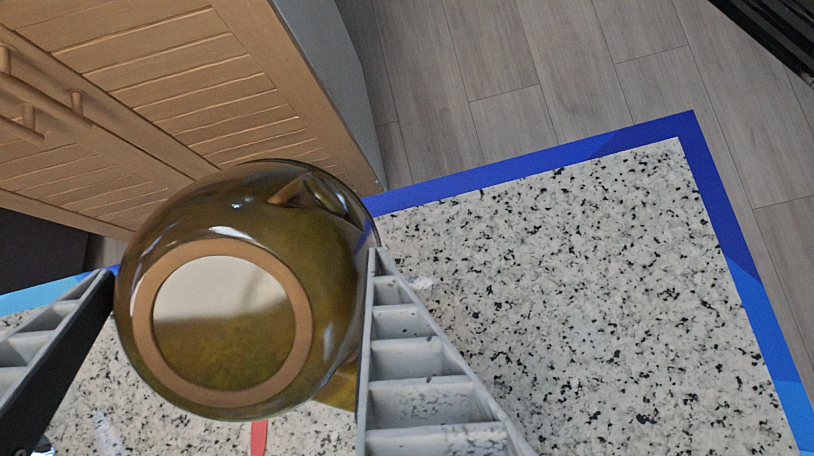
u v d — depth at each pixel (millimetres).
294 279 147
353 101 1043
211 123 763
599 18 1348
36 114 641
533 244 465
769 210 1198
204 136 791
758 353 424
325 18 929
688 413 422
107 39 547
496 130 1324
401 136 1355
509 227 471
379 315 140
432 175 1322
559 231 465
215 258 146
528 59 1351
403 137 1353
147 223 154
